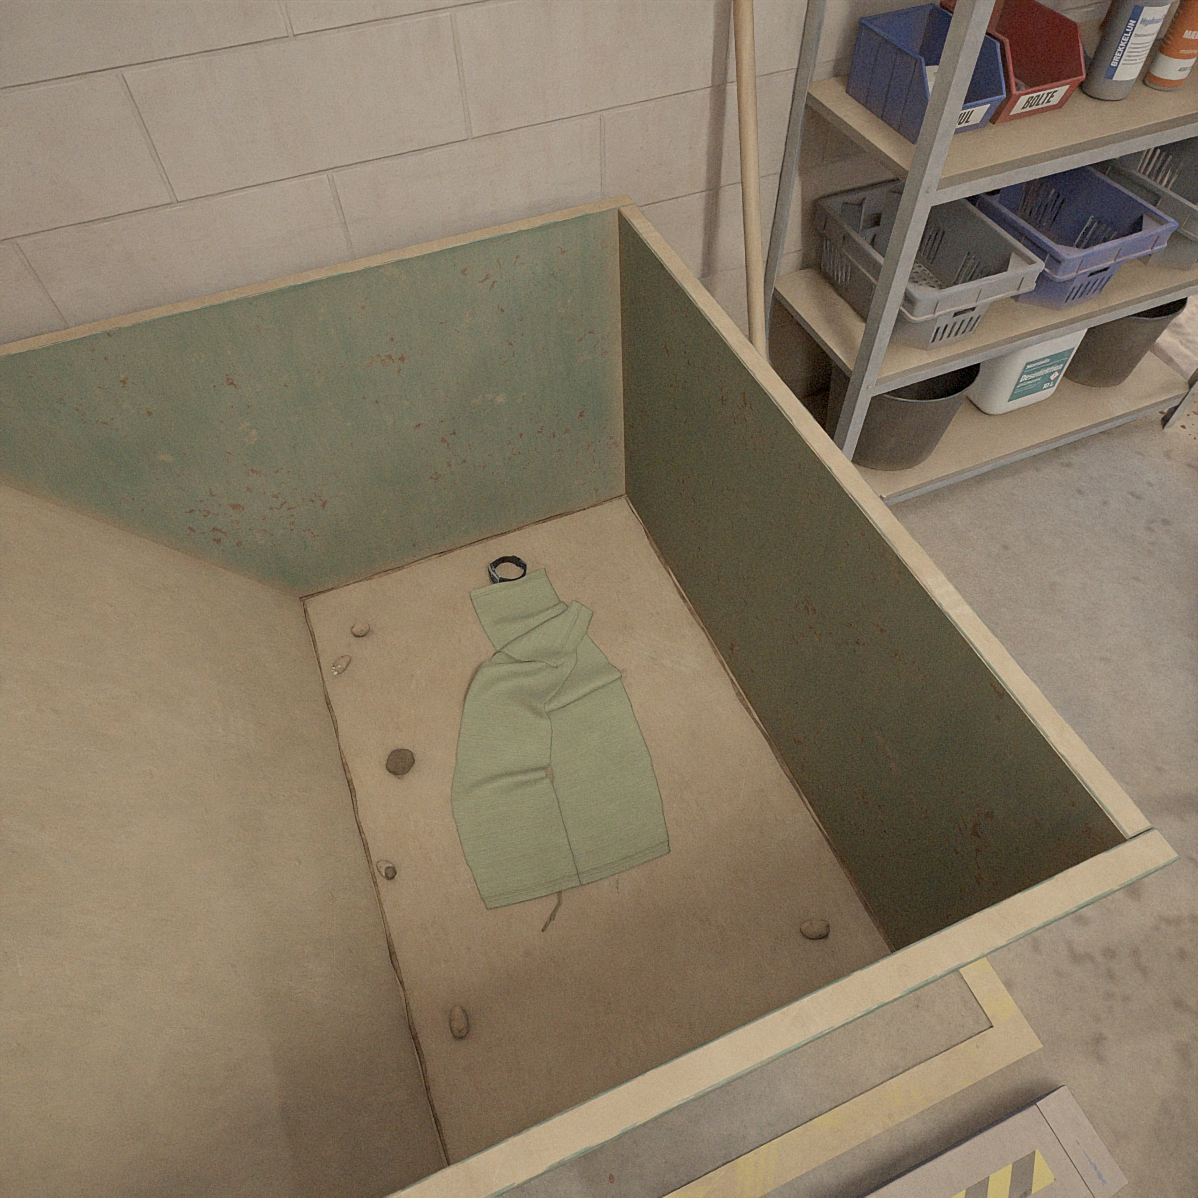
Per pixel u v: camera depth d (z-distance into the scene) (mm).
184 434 1567
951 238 1873
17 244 1326
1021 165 1459
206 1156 1067
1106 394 2322
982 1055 1508
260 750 1574
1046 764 939
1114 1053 1510
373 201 1489
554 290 1650
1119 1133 1439
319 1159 1173
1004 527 2232
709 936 1507
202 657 1611
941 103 1305
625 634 1890
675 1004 1443
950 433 2245
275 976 1301
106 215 1344
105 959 1125
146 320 1399
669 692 1801
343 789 1676
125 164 1301
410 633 1903
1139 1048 1514
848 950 1488
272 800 1520
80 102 1221
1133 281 1926
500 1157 708
